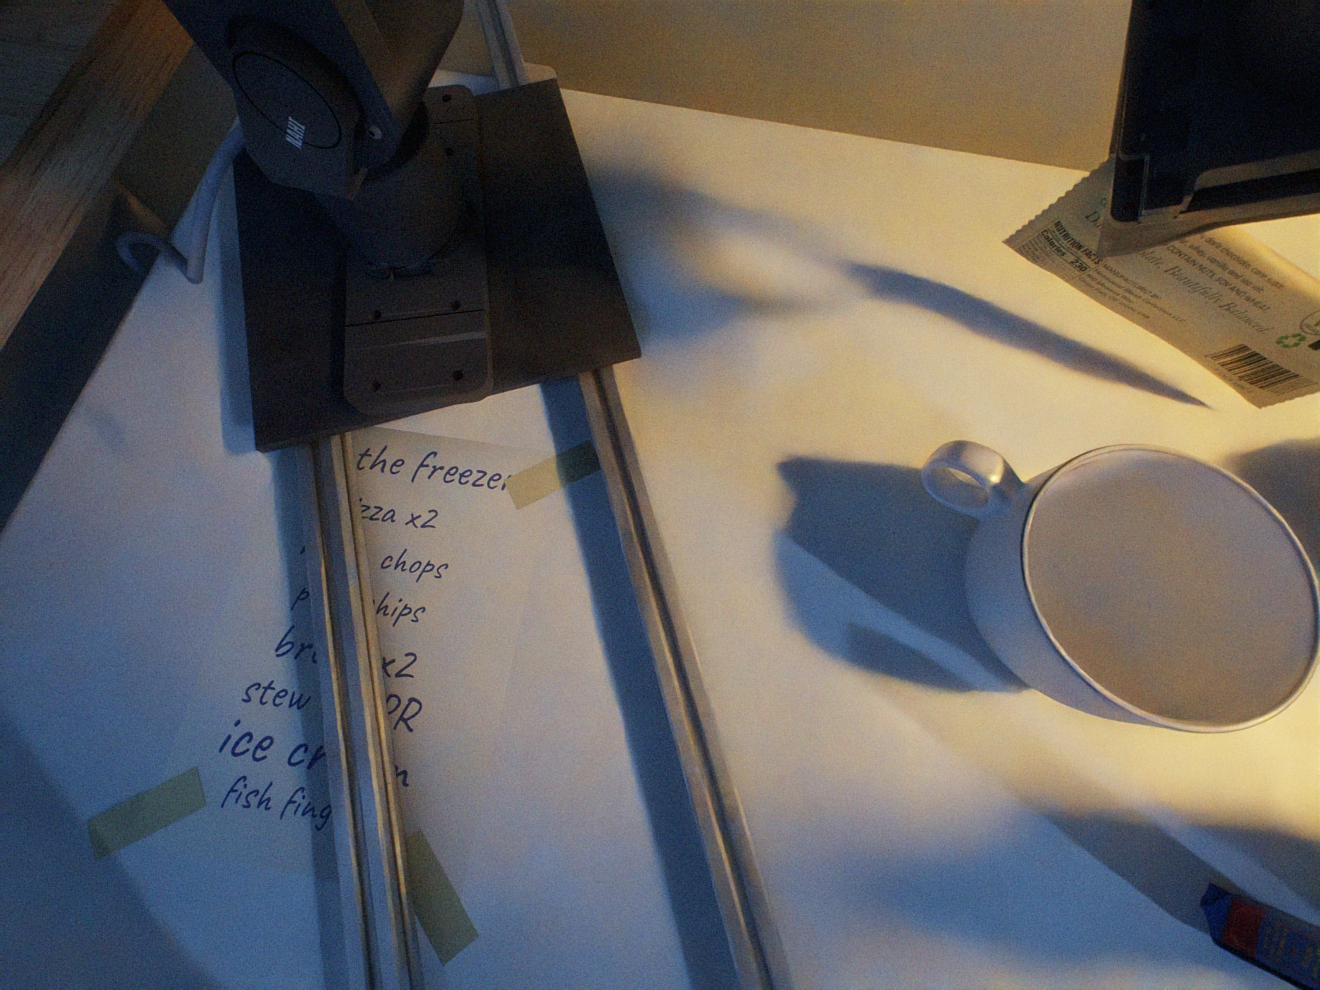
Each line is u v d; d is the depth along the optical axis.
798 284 0.319
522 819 0.244
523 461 0.291
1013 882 0.233
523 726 0.254
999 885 0.233
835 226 0.330
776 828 0.241
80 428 0.301
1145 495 0.241
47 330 0.710
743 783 0.246
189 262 0.276
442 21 0.194
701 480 0.286
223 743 0.254
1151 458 0.218
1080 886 0.233
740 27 0.400
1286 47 0.134
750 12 0.390
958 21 0.367
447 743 0.253
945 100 0.415
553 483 0.287
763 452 0.290
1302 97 0.141
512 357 0.279
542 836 0.242
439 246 0.270
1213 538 0.229
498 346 0.281
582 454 0.291
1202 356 0.269
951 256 0.322
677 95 0.459
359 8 0.158
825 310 0.314
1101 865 0.235
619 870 0.237
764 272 0.322
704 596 0.270
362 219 0.243
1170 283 0.244
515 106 0.326
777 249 0.326
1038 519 0.264
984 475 0.223
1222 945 0.221
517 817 0.244
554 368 0.277
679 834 0.241
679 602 0.249
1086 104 0.396
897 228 0.329
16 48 0.300
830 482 0.285
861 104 0.432
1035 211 0.330
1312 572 0.200
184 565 0.279
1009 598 0.210
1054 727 0.250
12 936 0.235
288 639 0.267
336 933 0.233
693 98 0.459
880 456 0.288
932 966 0.226
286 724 0.256
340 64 0.168
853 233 0.328
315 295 0.291
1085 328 0.307
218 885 0.239
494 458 0.292
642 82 0.456
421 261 0.272
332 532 0.261
